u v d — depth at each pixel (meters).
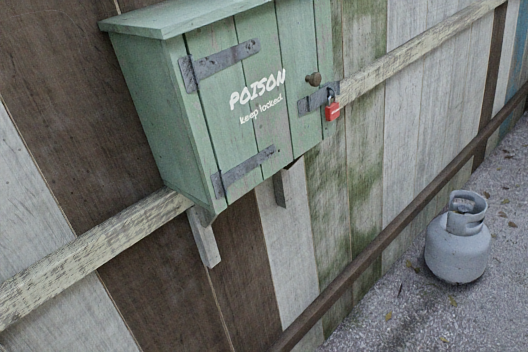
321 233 1.650
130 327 1.078
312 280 1.717
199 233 1.082
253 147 0.872
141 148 0.929
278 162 0.951
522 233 2.393
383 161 1.836
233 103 0.790
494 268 2.218
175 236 1.088
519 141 3.198
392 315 2.083
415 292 2.177
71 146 0.815
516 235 2.388
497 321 1.949
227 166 0.834
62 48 0.746
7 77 0.696
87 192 0.871
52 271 0.818
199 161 0.783
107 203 0.913
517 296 2.043
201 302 1.251
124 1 0.798
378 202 1.943
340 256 1.837
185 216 1.090
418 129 1.998
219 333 1.367
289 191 1.313
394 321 2.052
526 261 2.216
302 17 0.852
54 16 0.718
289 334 1.652
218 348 1.390
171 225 1.065
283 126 0.922
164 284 1.116
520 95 3.042
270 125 0.889
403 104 1.792
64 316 0.925
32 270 0.812
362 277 2.090
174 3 0.799
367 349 1.950
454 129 2.352
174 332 1.207
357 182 1.730
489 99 2.655
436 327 1.985
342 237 1.792
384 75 1.502
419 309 2.086
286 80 0.880
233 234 1.256
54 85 0.756
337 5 1.264
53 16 0.717
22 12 0.679
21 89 0.718
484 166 3.002
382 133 1.746
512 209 2.577
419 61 1.768
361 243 1.954
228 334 1.406
